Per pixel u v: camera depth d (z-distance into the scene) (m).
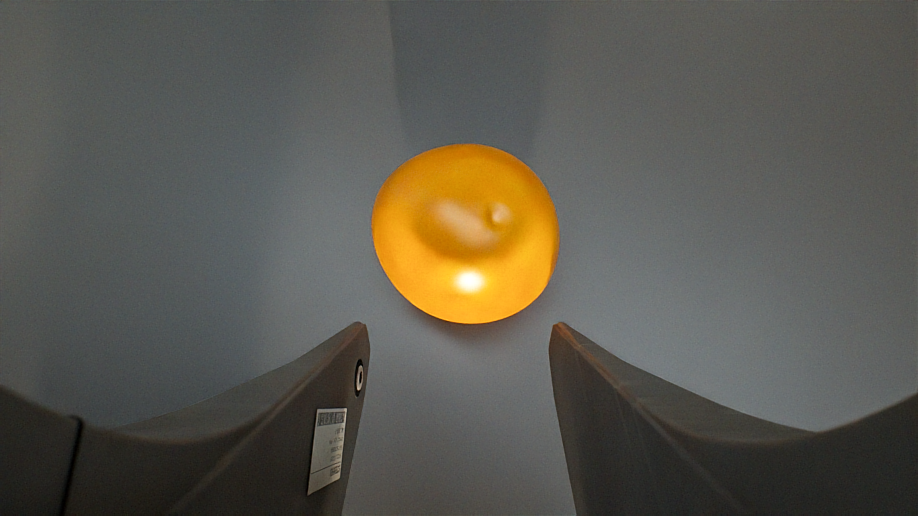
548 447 0.170
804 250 0.178
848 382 0.168
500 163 0.144
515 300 0.146
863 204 0.180
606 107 0.194
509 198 0.139
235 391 0.086
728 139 0.188
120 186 0.200
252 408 0.078
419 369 0.178
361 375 0.131
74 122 0.207
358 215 0.191
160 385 0.183
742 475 0.054
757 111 0.190
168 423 0.070
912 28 0.193
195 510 0.057
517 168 0.146
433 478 0.170
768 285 0.176
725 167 0.186
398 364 0.179
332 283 0.186
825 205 0.181
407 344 0.180
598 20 0.202
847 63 0.192
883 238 0.177
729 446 0.057
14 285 0.194
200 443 0.059
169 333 0.186
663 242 0.182
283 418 0.081
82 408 0.183
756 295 0.176
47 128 0.208
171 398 0.181
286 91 0.204
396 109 0.199
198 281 0.190
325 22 0.210
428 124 0.197
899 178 0.181
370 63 0.204
